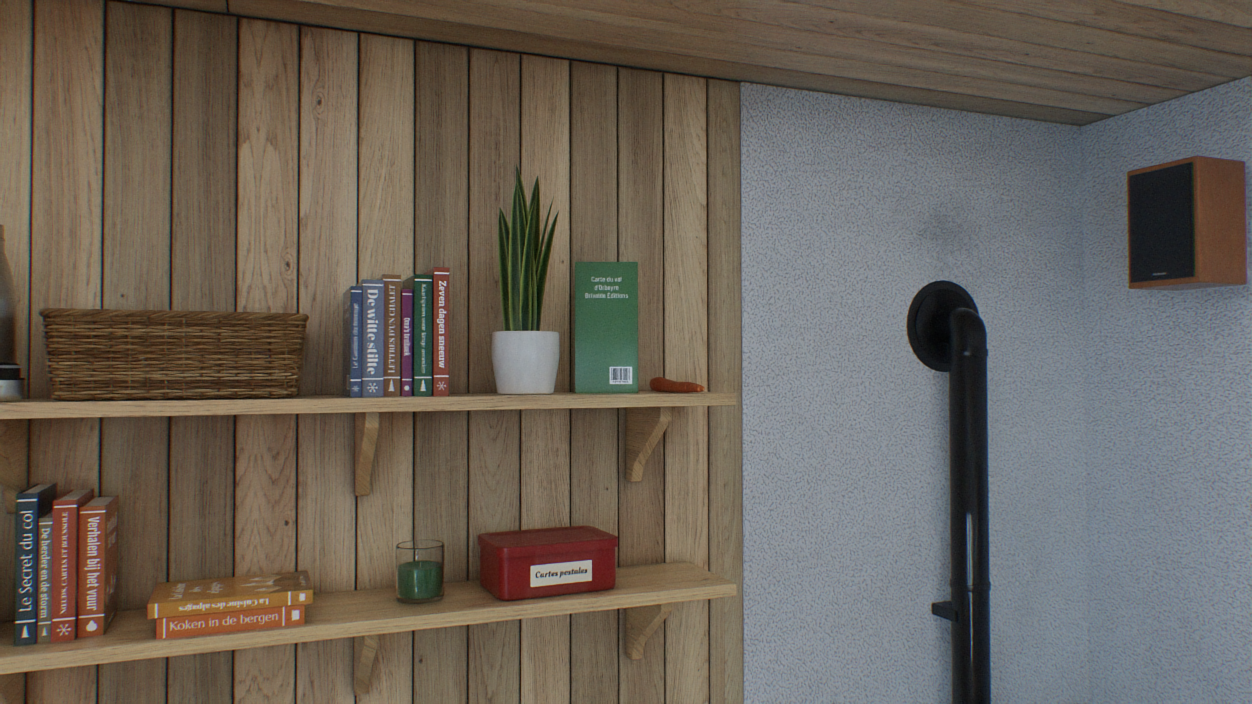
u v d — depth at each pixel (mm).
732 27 1598
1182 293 2003
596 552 1575
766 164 1918
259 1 1482
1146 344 2084
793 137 1944
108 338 1289
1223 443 1915
